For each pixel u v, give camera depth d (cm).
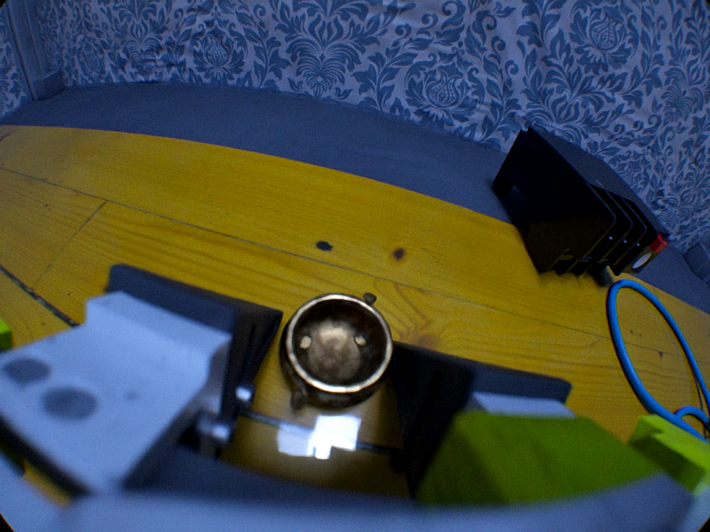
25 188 12.0
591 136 20.1
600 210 10.5
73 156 14.8
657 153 18.0
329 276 12.3
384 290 12.4
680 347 13.4
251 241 12.8
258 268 11.9
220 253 12.0
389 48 19.8
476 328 11.9
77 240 10.7
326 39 20.0
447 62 19.6
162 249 11.5
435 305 12.3
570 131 20.6
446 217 16.4
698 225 20.8
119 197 13.0
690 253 23.3
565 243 12.8
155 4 17.2
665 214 22.2
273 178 15.9
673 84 12.7
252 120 20.5
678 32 9.2
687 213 20.6
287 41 20.5
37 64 19.5
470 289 13.3
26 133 16.4
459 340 11.4
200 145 17.2
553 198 13.7
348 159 18.7
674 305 16.5
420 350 7.3
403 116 24.4
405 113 24.1
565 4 12.7
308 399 7.1
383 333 8.7
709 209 18.6
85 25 17.7
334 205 15.3
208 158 16.3
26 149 14.7
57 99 22.2
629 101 16.1
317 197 15.5
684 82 11.9
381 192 16.7
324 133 20.6
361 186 16.8
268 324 7.1
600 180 12.5
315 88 23.8
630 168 20.6
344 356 9.7
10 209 10.6
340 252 13.3
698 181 17.3
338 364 9.5
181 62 22.6
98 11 16.7
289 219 14.1
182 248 11.8
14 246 9.3
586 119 19.2
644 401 9.9
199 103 21.8
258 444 7.7
